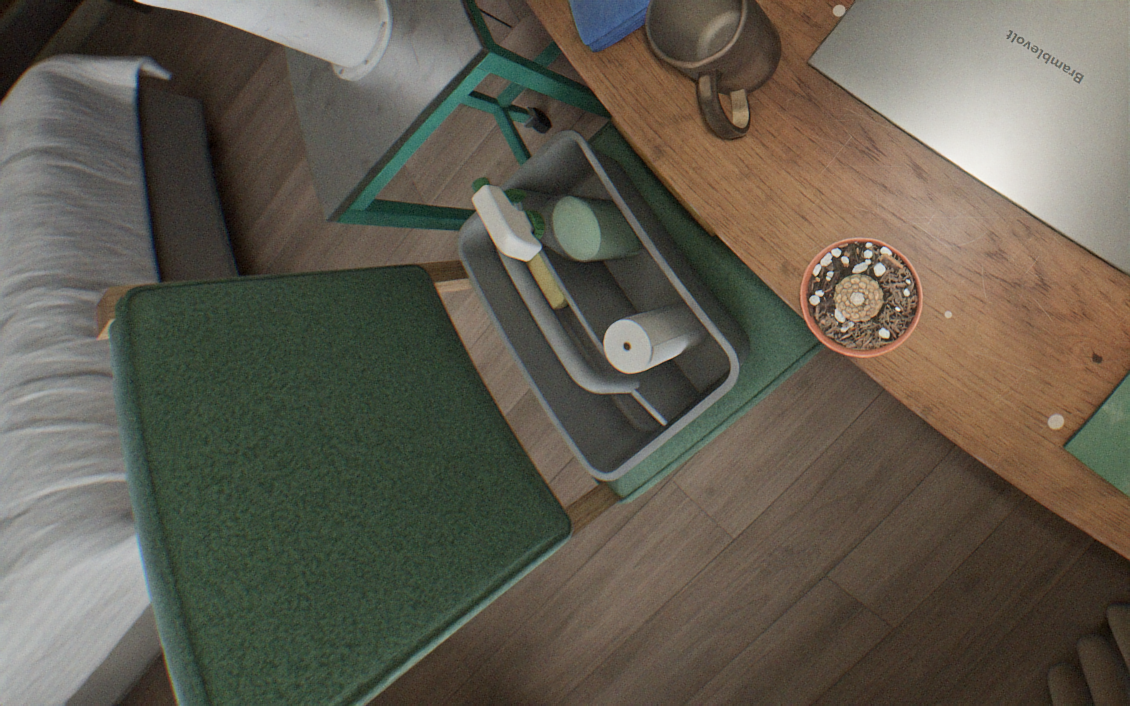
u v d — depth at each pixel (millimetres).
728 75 386
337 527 237
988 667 685
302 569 197
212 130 1175
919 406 341
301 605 182
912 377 350
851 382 962
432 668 615
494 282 539
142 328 214
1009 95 417
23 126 591
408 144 490
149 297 231
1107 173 390
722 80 390
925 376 350
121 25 1390
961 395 343
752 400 569
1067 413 333
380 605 219
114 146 753
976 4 448
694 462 884
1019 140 403
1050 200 384
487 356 955
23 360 393
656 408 467
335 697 158
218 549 168
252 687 132
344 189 445
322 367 325
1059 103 413
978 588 766
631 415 542
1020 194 387
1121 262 363
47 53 1345
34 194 541
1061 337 357
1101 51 428
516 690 617
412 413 373
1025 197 386
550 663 655
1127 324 358
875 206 403
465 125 1191
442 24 527
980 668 685
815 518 838
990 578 775
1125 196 382
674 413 484
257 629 154
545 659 657
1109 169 391
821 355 986
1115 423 322
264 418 249
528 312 550
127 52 1325
